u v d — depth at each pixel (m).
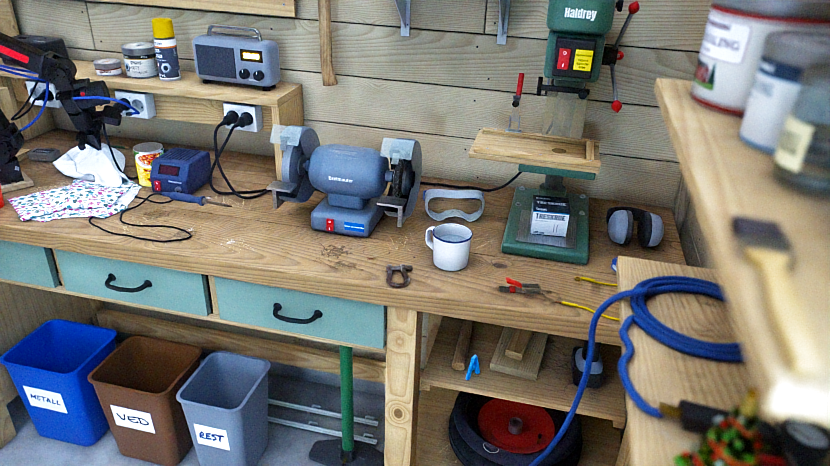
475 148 1.426
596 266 1.440
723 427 0.623
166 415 1.879
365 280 1.352
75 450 2.044
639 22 1.543
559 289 1.349
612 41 1.577
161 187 1.678
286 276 1.375
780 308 0.405
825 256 0.490
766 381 0.368
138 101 1.811
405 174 1.467
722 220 0.539
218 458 1.908
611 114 1.660
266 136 1.935
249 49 1.687
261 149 1.960
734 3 0.769
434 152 1.828
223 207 1.634
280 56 1.804
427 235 1.447
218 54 1.718
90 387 1.984
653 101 1.620
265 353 2.271
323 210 1.524
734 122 0.786
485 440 1.803
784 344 0.378
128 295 1.553
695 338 0.918
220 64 1.730
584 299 1.319
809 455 0.677
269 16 1.763
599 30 1.248
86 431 2.023
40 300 2.108
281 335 2.299
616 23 1.556
